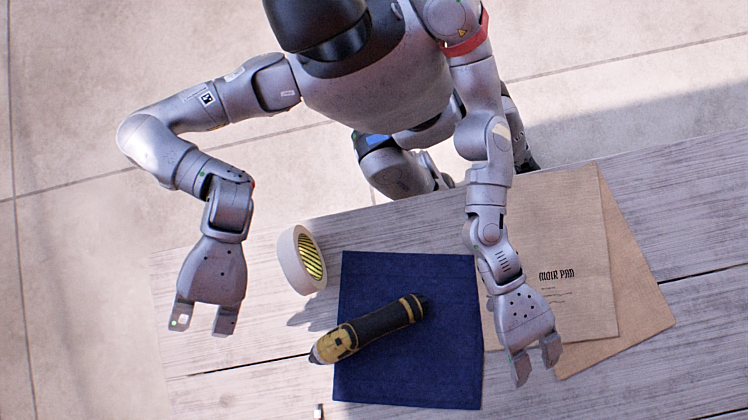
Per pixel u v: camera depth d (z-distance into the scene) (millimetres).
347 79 971
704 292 1171
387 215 1213
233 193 887
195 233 2098
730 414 1141
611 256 1183
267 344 1190
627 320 1167
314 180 2104
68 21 2225
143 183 2129
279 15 781
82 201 2131
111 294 2083
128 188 2129
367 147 1372
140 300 2076
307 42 791
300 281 1105
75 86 2189
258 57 992
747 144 1203
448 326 1177
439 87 1110
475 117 1039
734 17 2119
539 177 1203
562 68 2119
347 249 1208
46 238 2119
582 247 1180
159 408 2026
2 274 2110
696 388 1149
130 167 2139
